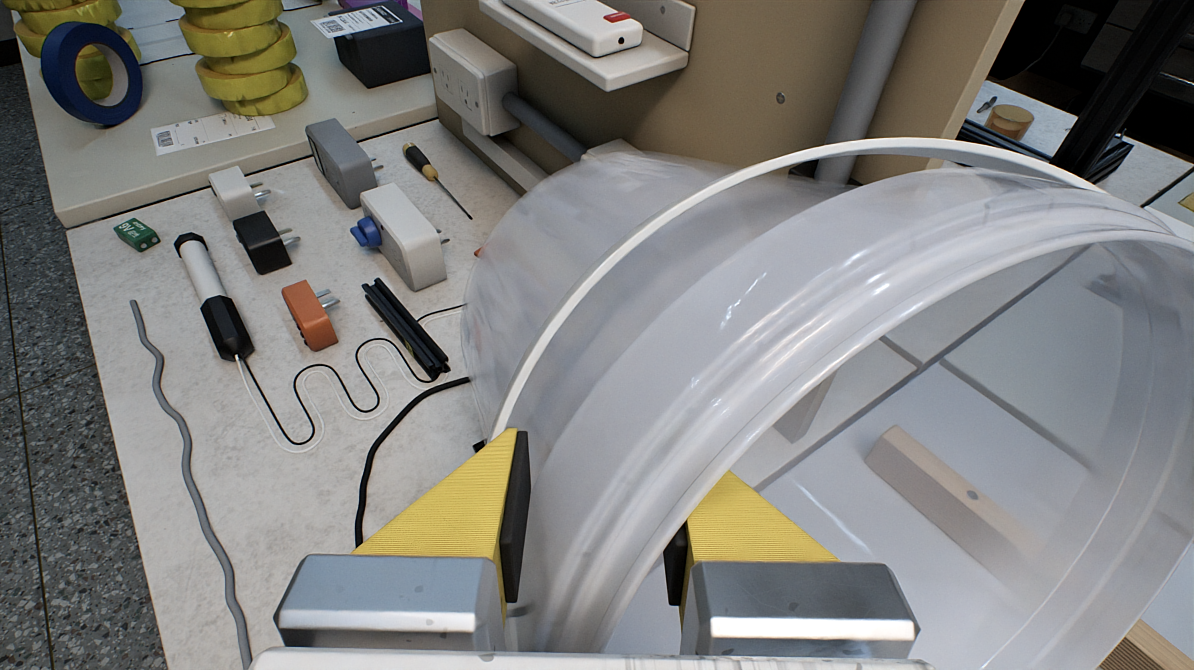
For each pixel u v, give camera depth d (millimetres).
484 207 766
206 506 489
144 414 548
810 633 79
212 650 418
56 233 1923
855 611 81
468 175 814
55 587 1188
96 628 1139
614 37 427
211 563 458
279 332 618
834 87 361
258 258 655
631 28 432
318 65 986
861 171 370
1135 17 1550
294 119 867
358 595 83
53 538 1254
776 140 413
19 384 1520
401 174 813
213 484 502
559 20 444
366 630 81
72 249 700
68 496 1318
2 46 2668
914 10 308
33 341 1616
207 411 551
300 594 83
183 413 549
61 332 1640
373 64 911
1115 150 812
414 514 100
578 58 433
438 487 106
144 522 479
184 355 595
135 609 1163
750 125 426
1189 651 408
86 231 722
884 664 70
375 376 581
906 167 346
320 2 1163
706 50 430
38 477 1347
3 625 1139
